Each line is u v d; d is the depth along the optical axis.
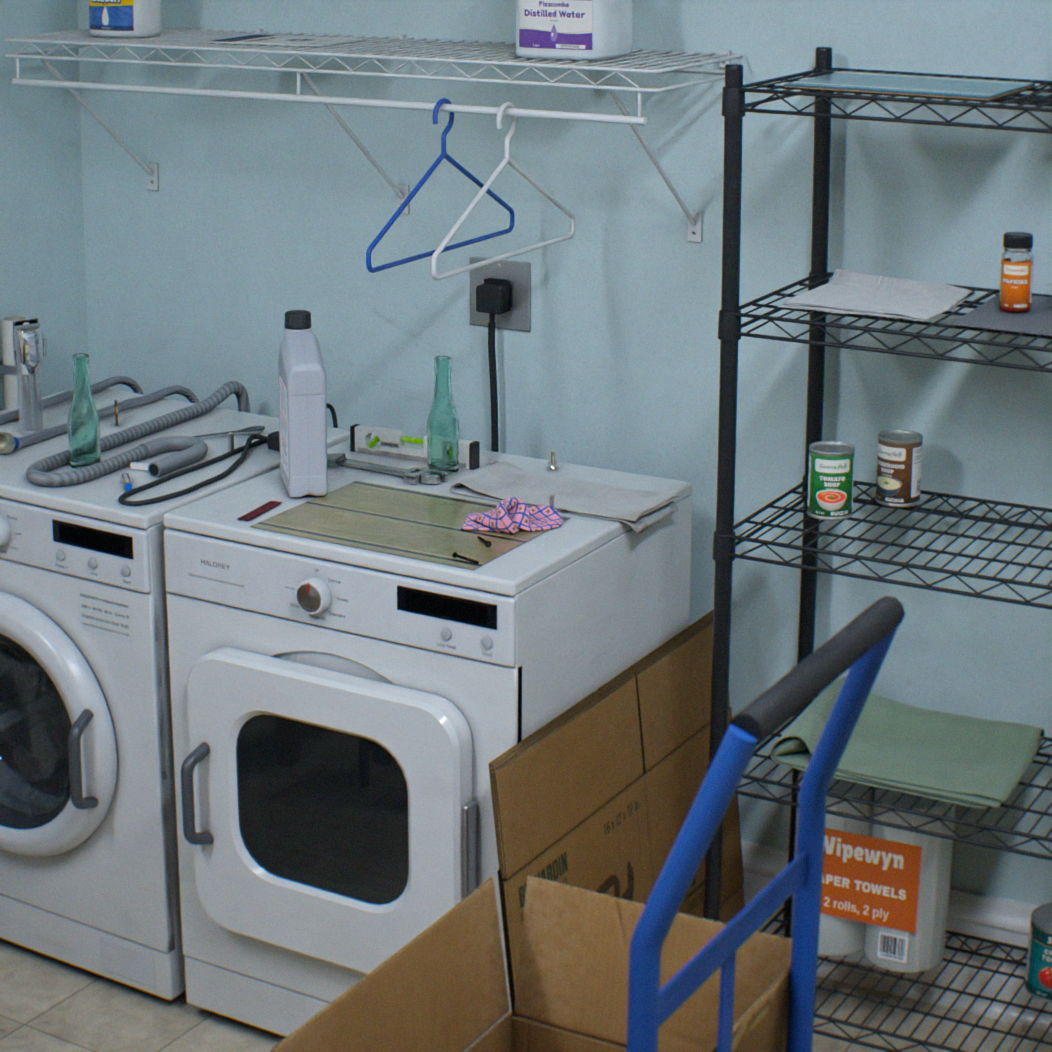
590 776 3.060
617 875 3.126
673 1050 2.120
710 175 3.393
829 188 3.249
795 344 3.363
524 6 3.232
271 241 3.869
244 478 3.410
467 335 3.682
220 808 3.184
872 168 3.248
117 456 3.437
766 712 1.615
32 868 3.487
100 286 4.101
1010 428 3.197
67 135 4.033
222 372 3.977
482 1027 2.162
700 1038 2.105
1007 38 3.102
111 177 4.043
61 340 4.075
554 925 2.189
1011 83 2.948
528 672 2.950
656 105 3.423
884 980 3.429
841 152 3.270
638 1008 1.663
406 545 3.044
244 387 3.844
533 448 3.649
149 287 4.037
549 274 3.577
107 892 3.403
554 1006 2.188
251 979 3.275
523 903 2.898
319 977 3.197
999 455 3.213
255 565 3.120
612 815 3.115
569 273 3.557
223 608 3.172
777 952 2.065
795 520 3.412
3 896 3.543
